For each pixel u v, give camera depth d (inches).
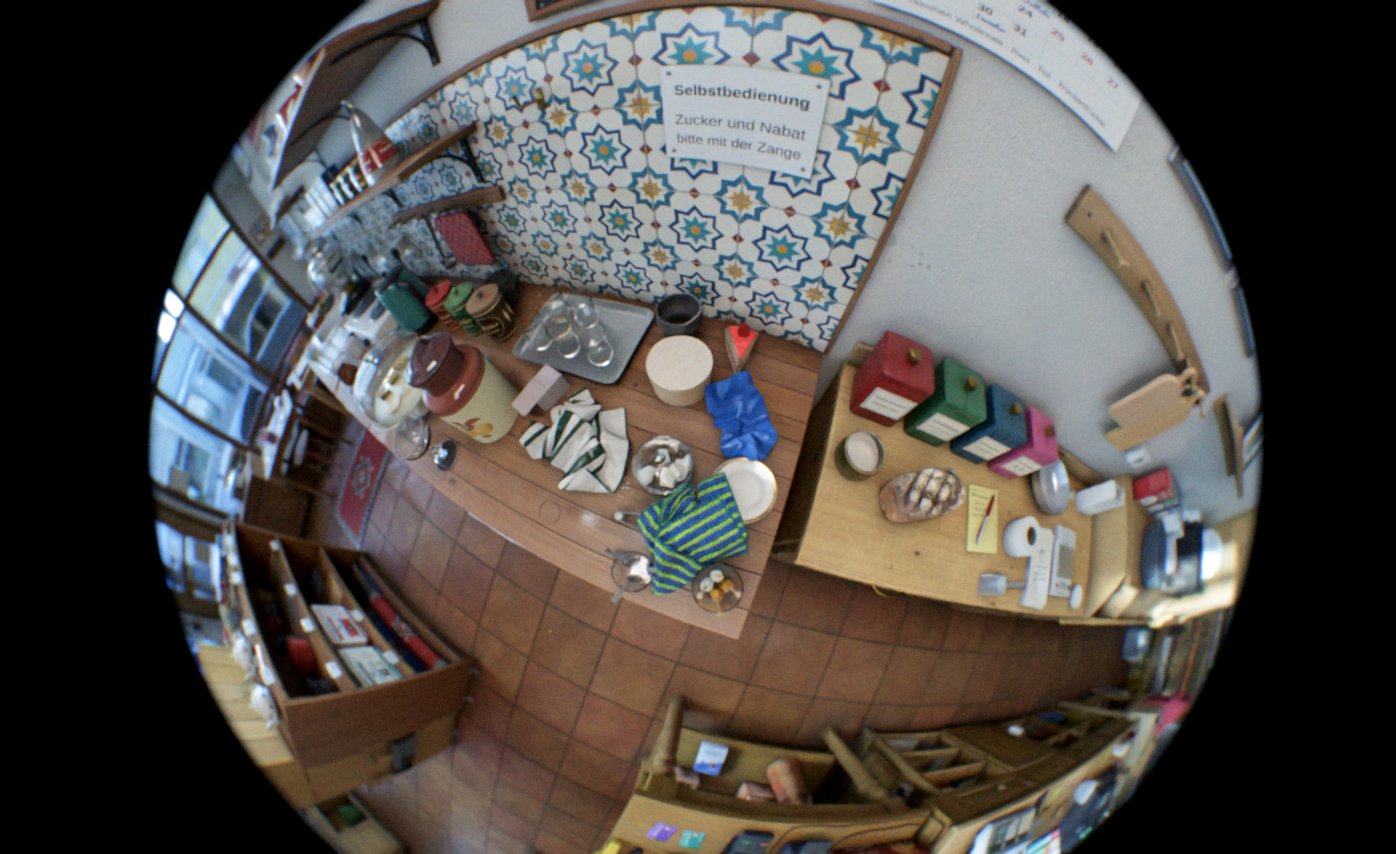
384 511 54.03
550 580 51.13
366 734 12.48
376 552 50.01
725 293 23.52
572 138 12.89
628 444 21.85
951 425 19.19
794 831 13.51
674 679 45.19
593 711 42.13
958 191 9.39
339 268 23.08
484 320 23.16
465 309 23.53
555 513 21.07
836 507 21.15
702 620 18.63
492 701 40.72
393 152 9.38
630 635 48.05
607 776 36.22
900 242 14.08
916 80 5.18
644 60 7.74
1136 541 11.11
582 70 8.19
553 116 11.21
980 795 10.98
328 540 49.05
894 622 47.52
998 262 11.36
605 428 22.32
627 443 21.86
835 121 9.01
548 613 48.87
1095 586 15.03
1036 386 16.73
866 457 22.12
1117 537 13.96
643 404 24.01
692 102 9.92
